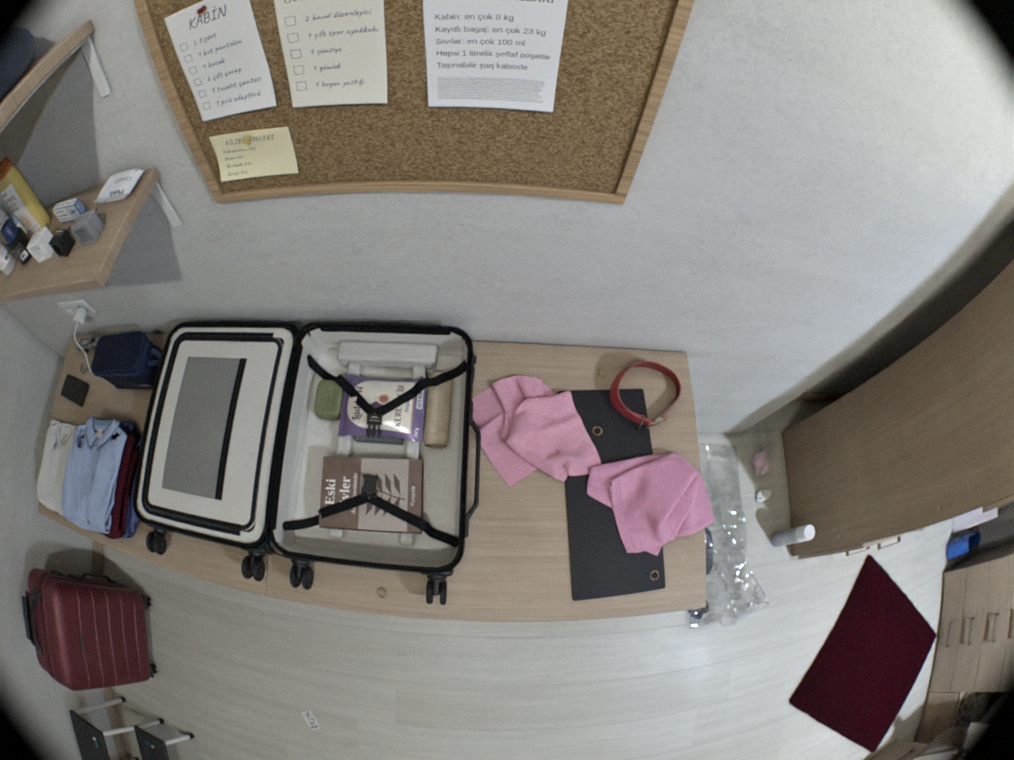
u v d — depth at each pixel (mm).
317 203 656
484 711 1314
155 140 473
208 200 618
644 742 1261
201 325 934
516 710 1321
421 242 756
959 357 778
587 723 1302
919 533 1593
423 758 1212
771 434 1791
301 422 942
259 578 769
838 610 1460
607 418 1013
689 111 481
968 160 357
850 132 436
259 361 912
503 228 723
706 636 1445
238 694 1229
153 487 778
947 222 513
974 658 863
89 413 919
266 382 895
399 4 352
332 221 698
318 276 842
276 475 817
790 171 539
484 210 684
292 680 1294
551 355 1070
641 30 374
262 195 604
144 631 1167
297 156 548
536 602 852
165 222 648
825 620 1445
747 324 964
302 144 529
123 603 1090
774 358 1119
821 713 1227
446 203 670
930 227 546
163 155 505
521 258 795
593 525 918
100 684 761
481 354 1060
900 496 1003
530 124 516
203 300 903
